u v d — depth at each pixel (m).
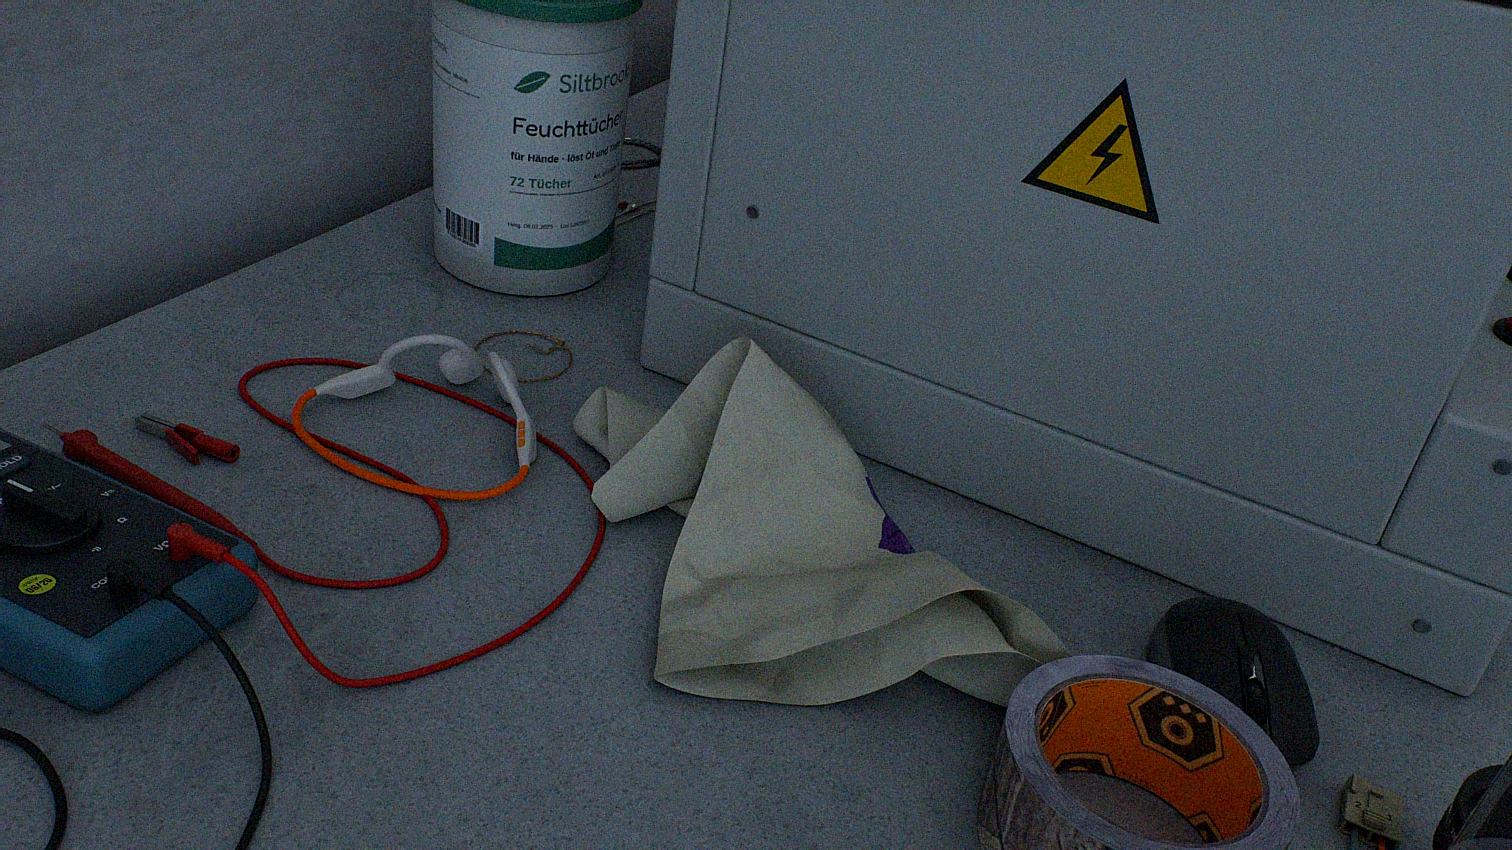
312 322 0.837
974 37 0.673
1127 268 0.684
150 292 0.866
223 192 0.889
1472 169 0.603
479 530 0.696
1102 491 0.739
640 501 0.705
